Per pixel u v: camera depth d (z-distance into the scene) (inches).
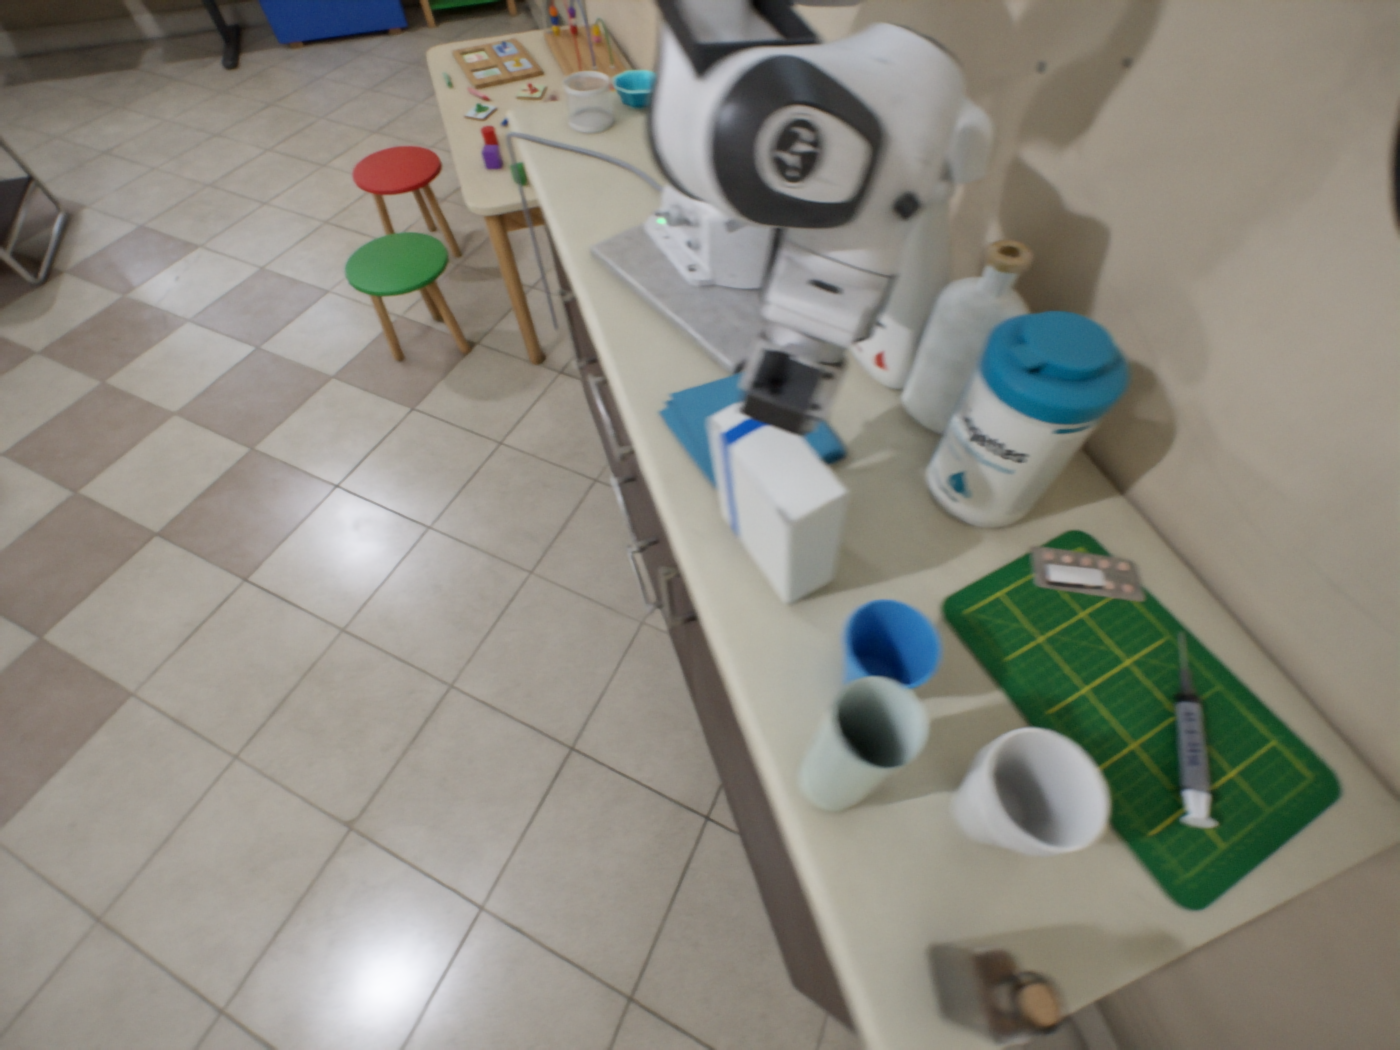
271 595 56.23
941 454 23.06
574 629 54.27
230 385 70.93
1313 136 15.87
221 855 44.79
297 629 54.40
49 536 59.83
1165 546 23.08
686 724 49.73
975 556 22.89
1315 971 22.65
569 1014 39.73
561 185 36.99
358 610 55.37
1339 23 14.81
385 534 59.76
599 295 31.31
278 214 89.99
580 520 60.54
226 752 48.76
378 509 61.37
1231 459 20.18
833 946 16.61
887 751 15.95
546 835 45.39
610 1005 39.97
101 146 101.07
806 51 13.95
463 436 66.54
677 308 29.72
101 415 68.47
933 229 22.39
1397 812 18.10
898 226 16.45
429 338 75.15
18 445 66.15
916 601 21.90
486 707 50.56
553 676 51.96
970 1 24.69
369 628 54.42
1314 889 21.76
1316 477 18.02
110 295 79.97
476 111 64.85
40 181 86.20
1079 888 17.10
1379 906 19.84
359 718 50.12
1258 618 20.86
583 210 35.52
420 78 114.24
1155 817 17.98
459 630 54.27
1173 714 19.60
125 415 68.46
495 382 70.98
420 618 54.92
